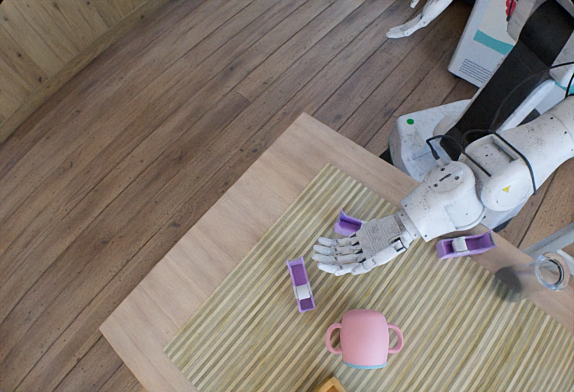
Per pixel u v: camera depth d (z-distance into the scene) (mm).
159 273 637
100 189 1641
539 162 378
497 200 410
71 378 1260
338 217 582
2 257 1547
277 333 564
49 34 1765
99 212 1584
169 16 2197
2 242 1586
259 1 2138
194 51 1993
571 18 502
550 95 1292
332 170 684
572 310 513
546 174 391
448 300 552
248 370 544
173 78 1912
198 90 1845
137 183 1626
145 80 1938
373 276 586
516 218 1330
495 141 433
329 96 1714
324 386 476
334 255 528
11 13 1469
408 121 1150
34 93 1906
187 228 1490
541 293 535
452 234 602
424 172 1146
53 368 1283
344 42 1873
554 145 374
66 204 1630
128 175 1654
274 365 543
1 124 1829
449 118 926
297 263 592
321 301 578
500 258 572
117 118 1834
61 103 1969
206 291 612
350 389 514
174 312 602
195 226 670
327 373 528
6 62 1638
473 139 867
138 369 564
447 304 550
